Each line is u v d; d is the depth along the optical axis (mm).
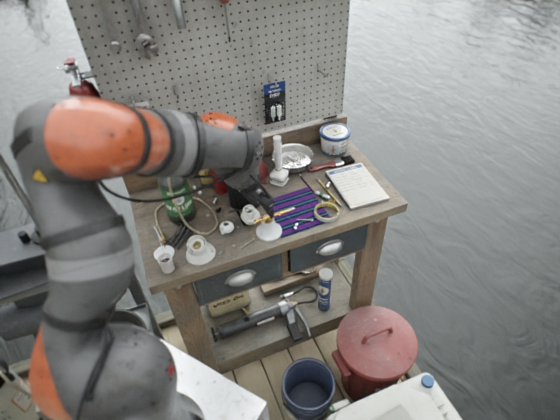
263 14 1238
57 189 669
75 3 1042
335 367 1899
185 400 1000
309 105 1508
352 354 1544
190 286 1307
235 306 1819
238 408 1066
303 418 1666
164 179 1233
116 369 694
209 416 1054
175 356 1174
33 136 615
